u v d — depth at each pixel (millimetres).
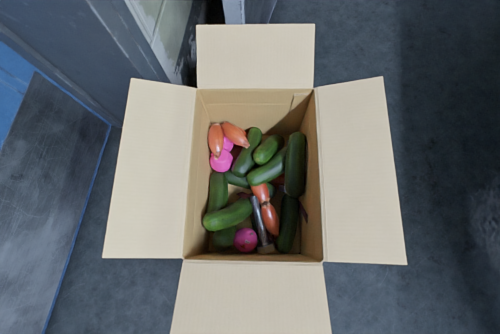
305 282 376
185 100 466
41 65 465
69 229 612
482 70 730
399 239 368
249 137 615
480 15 778
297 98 504
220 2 831
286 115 583
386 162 397
